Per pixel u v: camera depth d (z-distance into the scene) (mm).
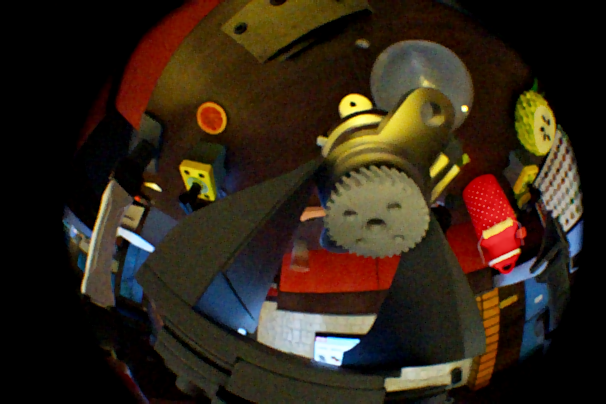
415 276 64
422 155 56
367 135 58
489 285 511
